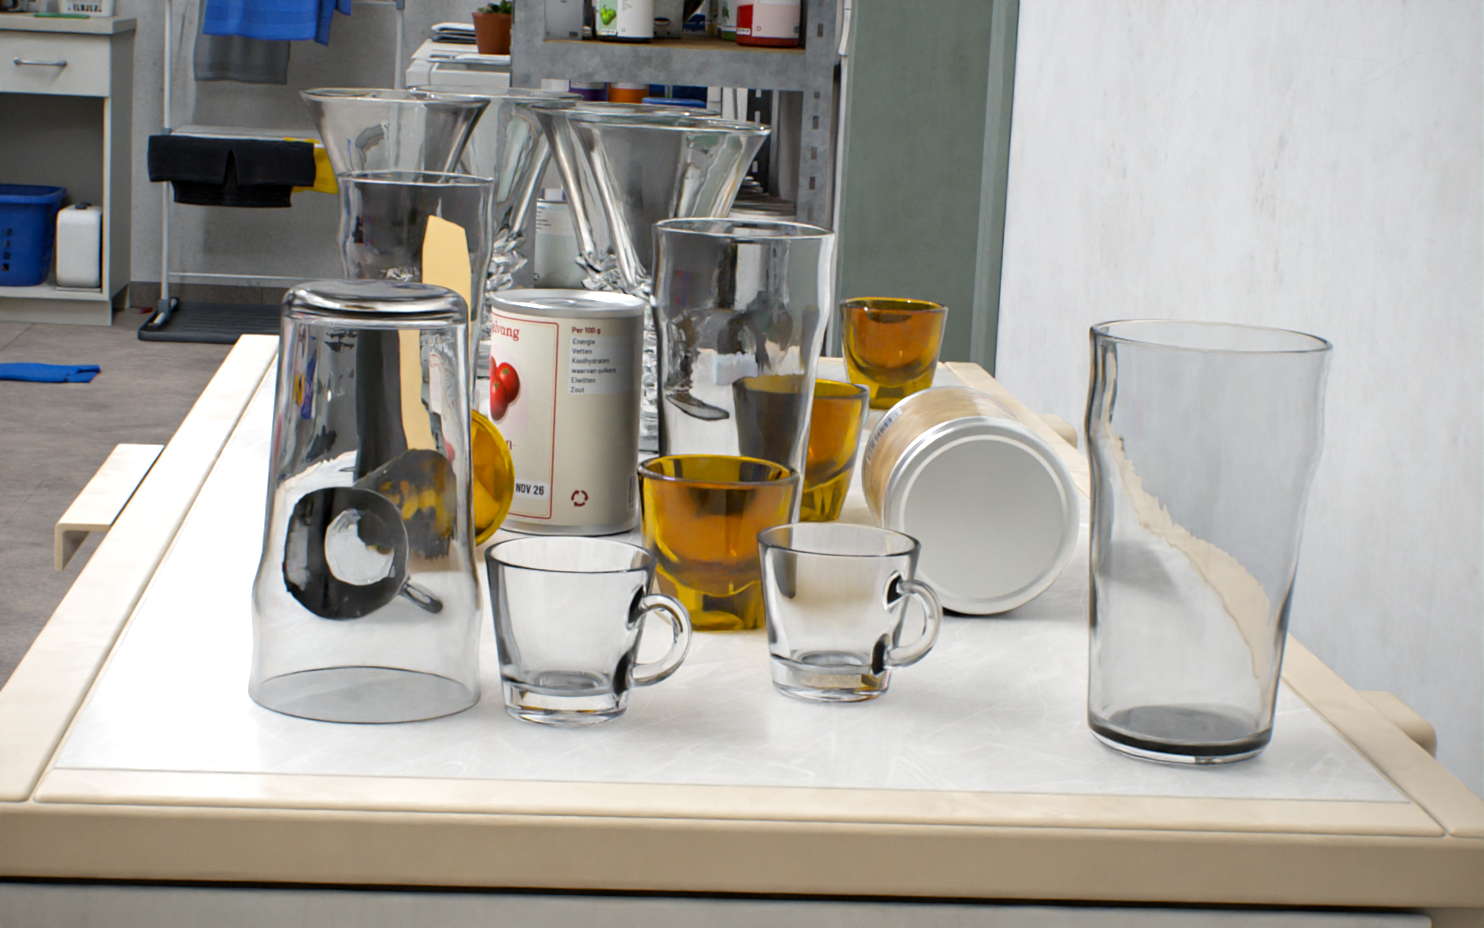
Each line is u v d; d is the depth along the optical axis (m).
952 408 1.276
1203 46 1.737
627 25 3.534
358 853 0.923
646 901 0.937
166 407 6.891
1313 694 1.128
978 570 1.230
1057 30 2.192
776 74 3.538
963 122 3.363
